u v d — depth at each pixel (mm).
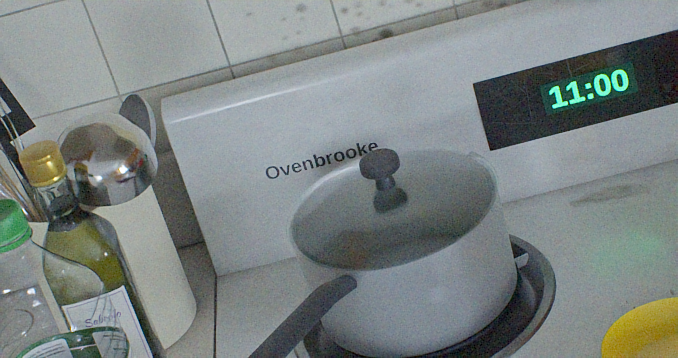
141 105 1487
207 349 1593
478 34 1594
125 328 1431
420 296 1447
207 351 1590
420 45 1600
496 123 1627
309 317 1381
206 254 1728
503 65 1605
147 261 1571
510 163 1648
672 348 1417
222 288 1670
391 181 1487
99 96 1683
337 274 1450
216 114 1618
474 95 1617
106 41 1654
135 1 1635
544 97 1617
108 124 1432
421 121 1627
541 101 1619
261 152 1635
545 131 1632
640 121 1633
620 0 1582
